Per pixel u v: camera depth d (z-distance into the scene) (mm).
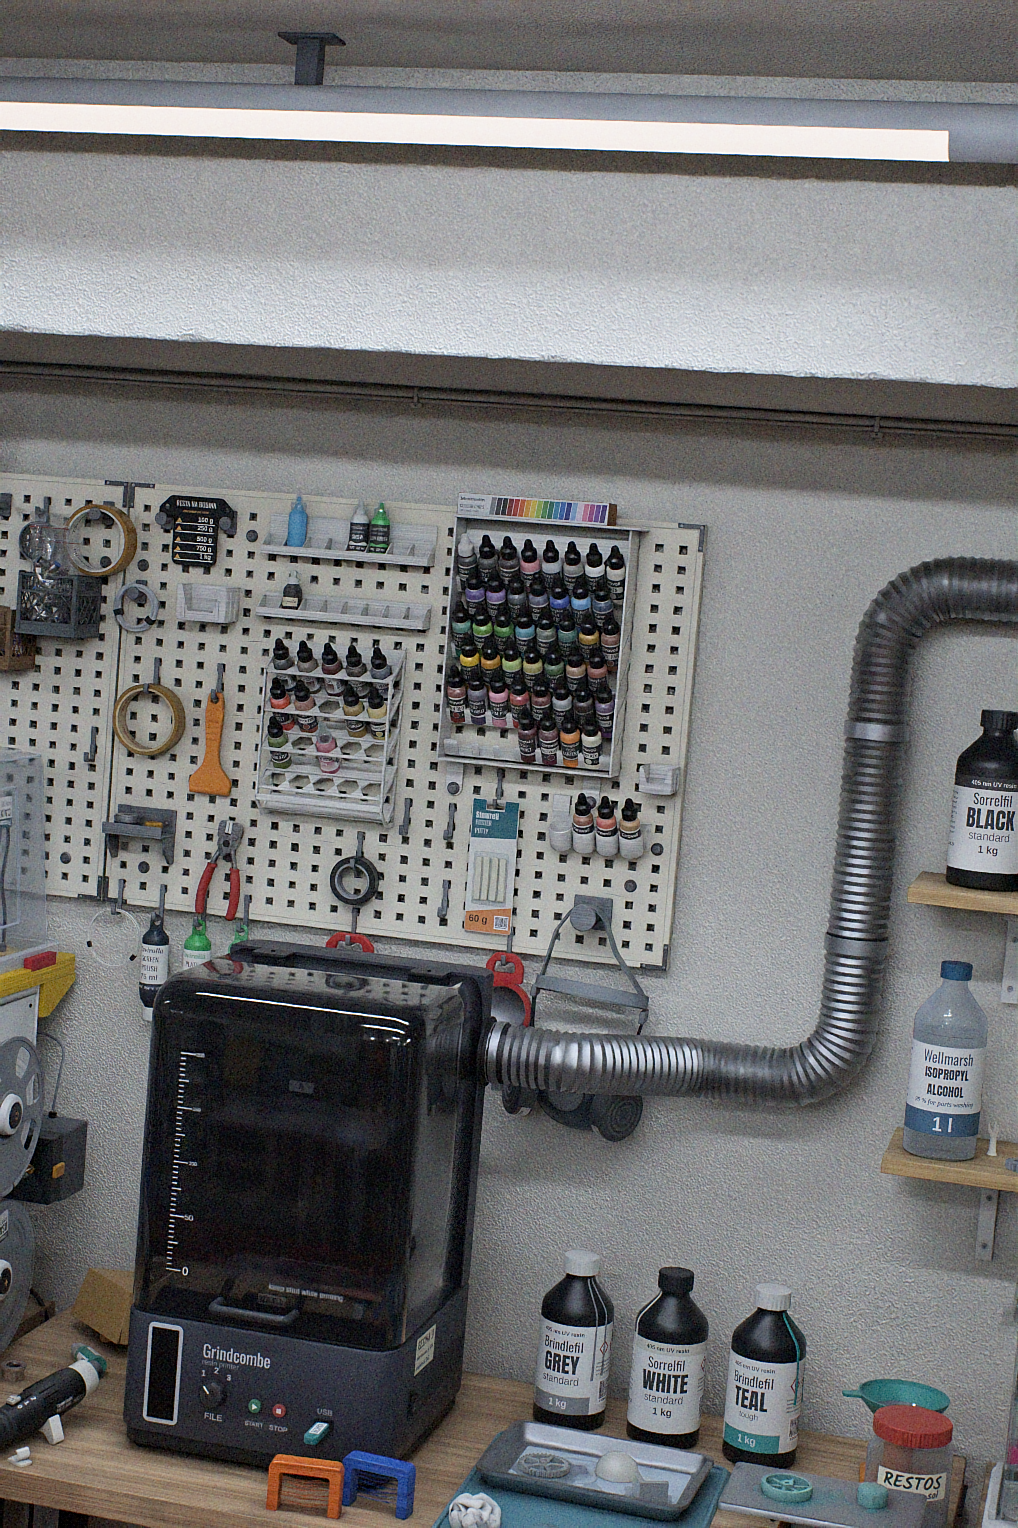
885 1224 2961
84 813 3188
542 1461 2755
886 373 2419
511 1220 3090
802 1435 2954
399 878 3081
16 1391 2889
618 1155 3046
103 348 2831
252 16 2343
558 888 3022
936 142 2237
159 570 3138
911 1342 2962
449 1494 2679
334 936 3087
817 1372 2996
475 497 2973
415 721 3081
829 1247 2982
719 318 2460
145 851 3192
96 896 3191
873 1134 2958
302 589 3087
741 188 2445
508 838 3024
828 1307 2987
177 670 3140
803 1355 2838
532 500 2950
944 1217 2941
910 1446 2632
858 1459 2887
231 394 3119
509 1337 3100
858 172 2413
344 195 2558
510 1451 2797
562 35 2316
